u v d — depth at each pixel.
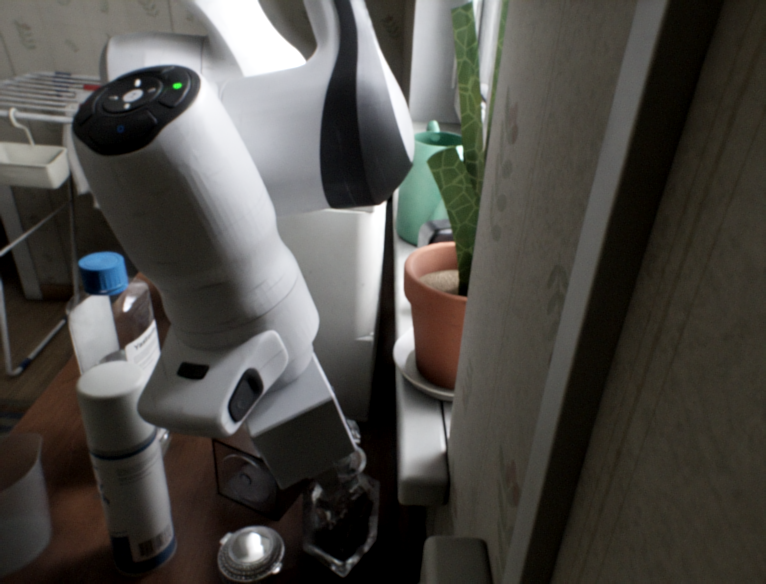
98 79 2.028
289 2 2.023
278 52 0.747
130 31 2.058
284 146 0.380
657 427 0.137
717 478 0.114
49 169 1.642
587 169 0.190
